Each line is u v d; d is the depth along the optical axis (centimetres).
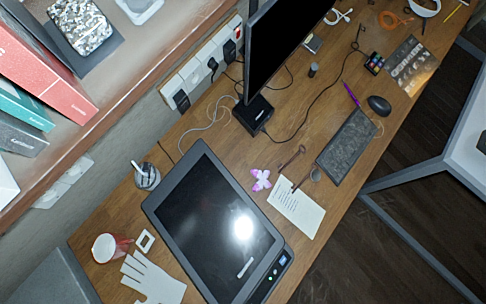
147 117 80.8
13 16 24.6
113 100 31.8
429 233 151.6
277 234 69.3
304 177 86.0
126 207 82.5
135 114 74.8
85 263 77.4
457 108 176.6
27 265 76.4
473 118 76.5
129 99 32.9
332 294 141.5
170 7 36.2
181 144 89.0
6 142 25.5
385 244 149.6
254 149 88.7
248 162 87.3
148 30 35.0
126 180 85.1
